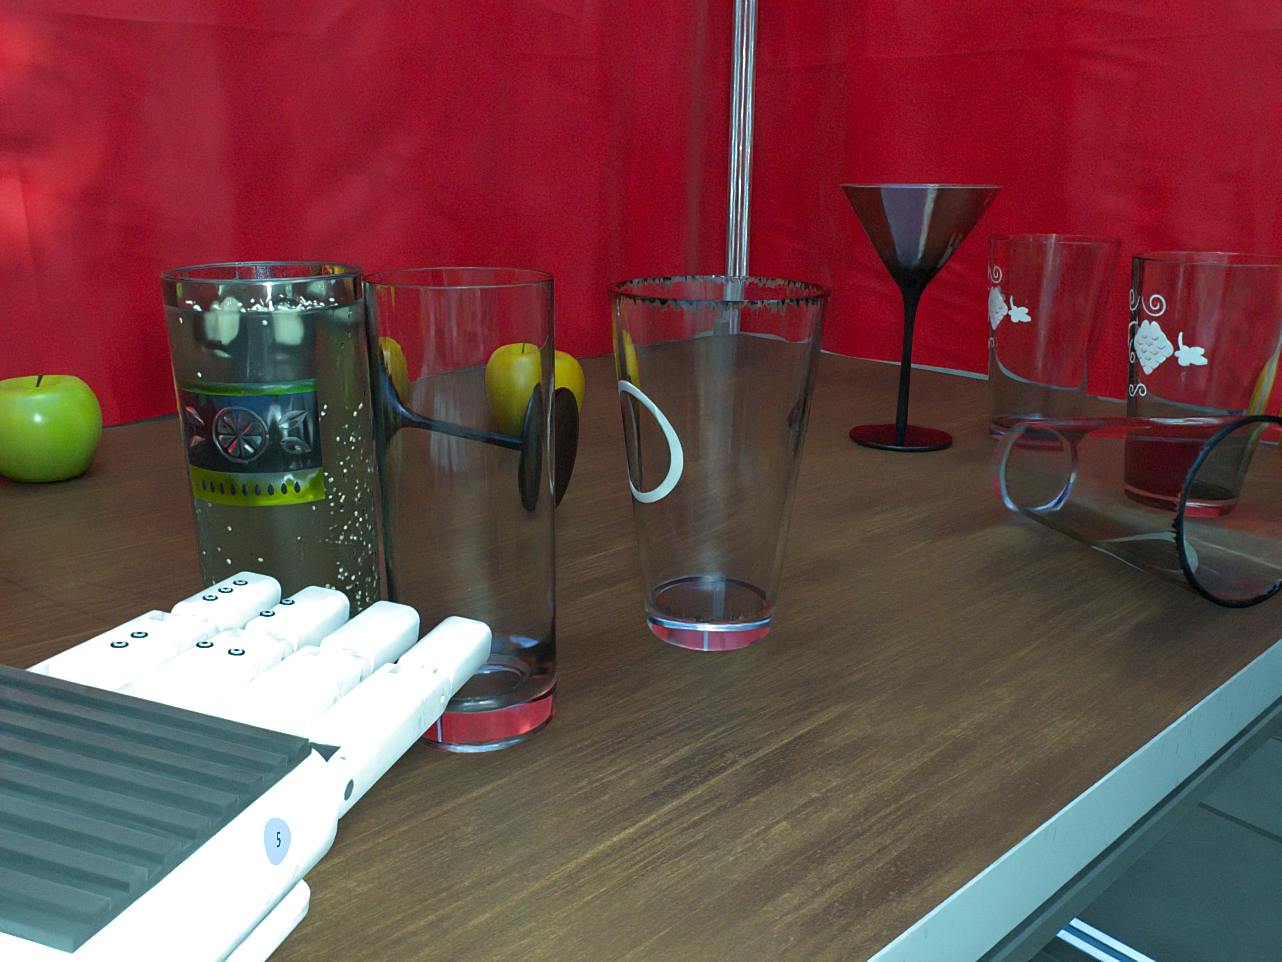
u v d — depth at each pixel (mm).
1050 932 378
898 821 327
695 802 336
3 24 710
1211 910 1353
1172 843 1486
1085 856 356
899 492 654
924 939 289
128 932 136
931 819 328
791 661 432
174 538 568
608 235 1082
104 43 753
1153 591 504
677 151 1120
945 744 371
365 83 879
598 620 469
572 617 472
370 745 204
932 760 361
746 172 1160
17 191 739
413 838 318
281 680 222
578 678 417
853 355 1107
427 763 357
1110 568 533
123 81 769
